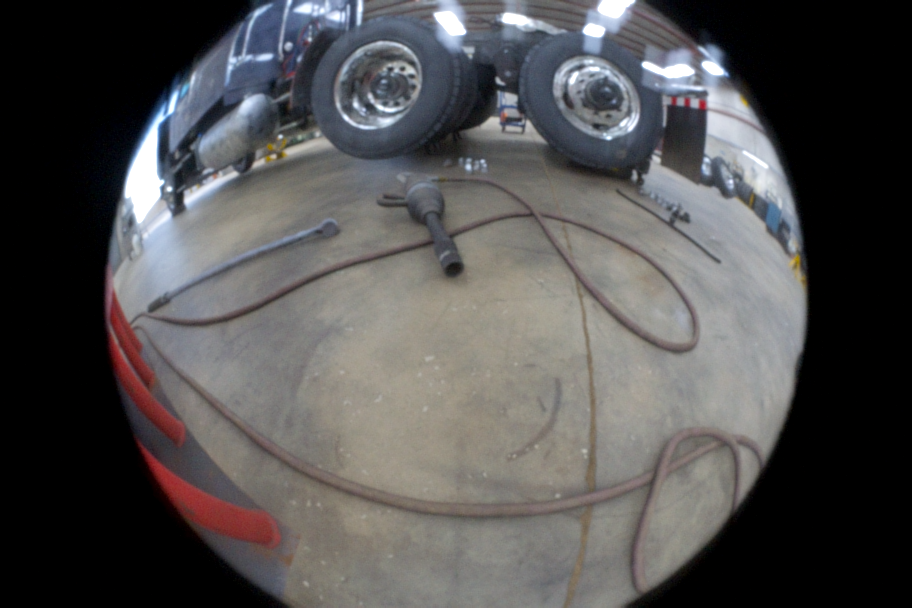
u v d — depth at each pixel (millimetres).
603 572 139
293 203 1169
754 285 608
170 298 551
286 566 133
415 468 295
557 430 330
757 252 964
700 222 1128
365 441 321
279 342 455
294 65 1702
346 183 1342
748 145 4269
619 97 919
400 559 189
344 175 1528
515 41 1213
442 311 526
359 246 738
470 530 226
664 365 393
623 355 424
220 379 364
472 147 2201
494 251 699
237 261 669
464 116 1505
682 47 3306
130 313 482
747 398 266
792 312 417
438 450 317
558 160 1896
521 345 457
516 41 1211
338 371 413
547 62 1022
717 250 827
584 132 1272
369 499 245
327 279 617
